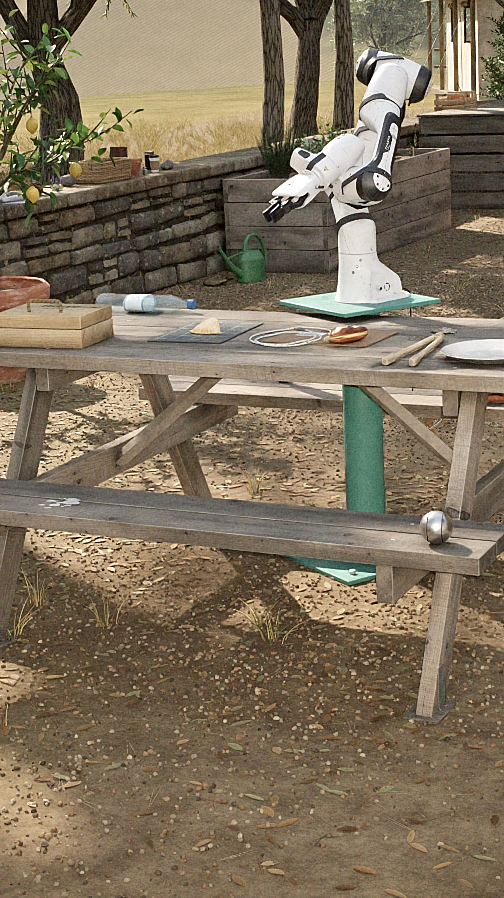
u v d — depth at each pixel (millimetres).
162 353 4214
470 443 3805
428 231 12127
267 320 4623
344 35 15979
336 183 4354
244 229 10704
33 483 4163
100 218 9468
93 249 9384
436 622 3731
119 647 4212
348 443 4787
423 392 4973
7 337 4411
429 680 3704
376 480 4800
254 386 5179
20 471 4321
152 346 4317
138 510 3876
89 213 9326
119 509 3893
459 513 3772
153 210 10054
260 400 5055
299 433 6361
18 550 4337
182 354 4187
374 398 4276
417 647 4107
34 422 4366
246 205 10654
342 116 16243
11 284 7869
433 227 12219
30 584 4594
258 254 10318
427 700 3695
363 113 4392
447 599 3734
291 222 10540
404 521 3684
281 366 3982
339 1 15864
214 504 3894
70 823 3274
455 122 13655
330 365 3955
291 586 4598
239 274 10266
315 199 10425
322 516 3754
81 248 9335
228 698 3854
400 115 4423
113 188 9518
